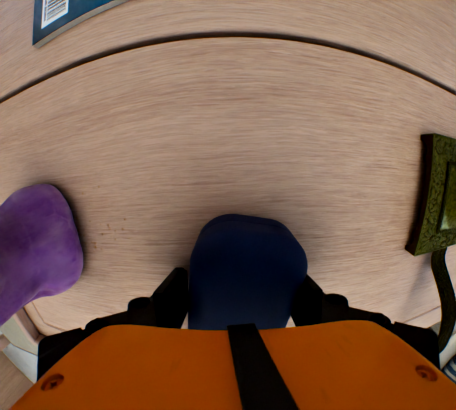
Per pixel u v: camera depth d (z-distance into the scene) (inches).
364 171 4.27
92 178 4.11
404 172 4.29
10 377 43.67
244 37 3.35
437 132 3.92
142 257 4.75
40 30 2.49
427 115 3.79
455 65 3.18
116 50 3.35
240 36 3.54
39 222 3.26
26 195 3.21
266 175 4.25
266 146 4.07
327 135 4.01
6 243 2.36
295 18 3.16
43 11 2.30
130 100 3.64
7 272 2.19
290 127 3.96
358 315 2.61
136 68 3.42
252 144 4.05
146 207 4.37
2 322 1.97
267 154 4.12
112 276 4.93
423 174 4.31
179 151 4.04
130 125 3.81
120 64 3.35
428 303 6.12
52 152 3.82
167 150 4.02
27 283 2.74
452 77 3.33
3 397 35.37
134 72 3.45
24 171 3.88
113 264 4.81
